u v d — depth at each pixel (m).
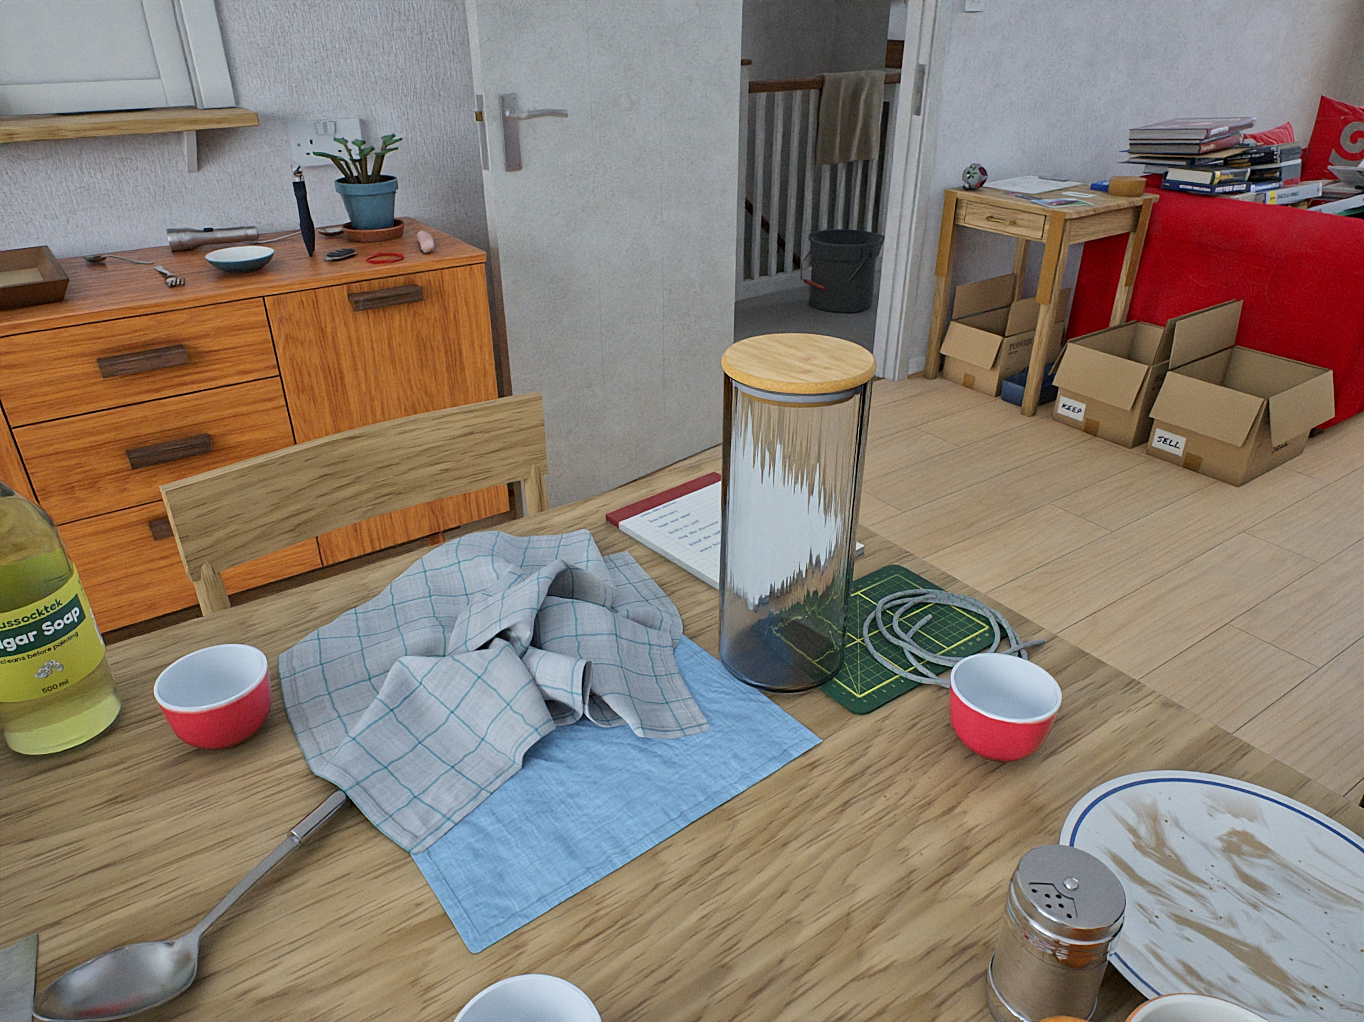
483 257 1.832
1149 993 0.469
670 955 0.511
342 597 0.821
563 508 0.964
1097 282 3.291
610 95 2.158
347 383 1.781
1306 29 4.016
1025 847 0.575
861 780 0.626
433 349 1.852
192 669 0.668
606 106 2.161
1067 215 2.753
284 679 0.713
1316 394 2.640
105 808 0.607
